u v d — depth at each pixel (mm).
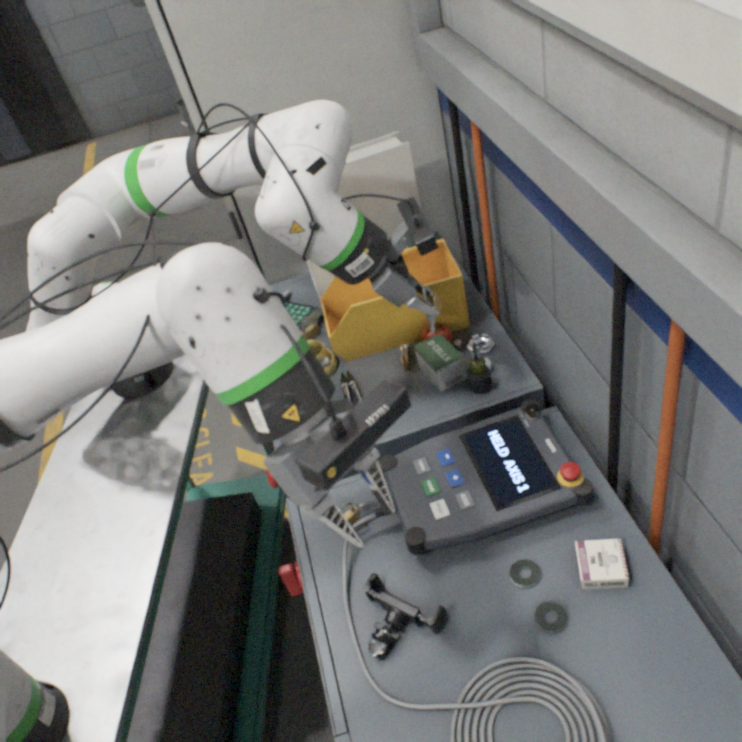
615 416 1074
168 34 1349
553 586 975
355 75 1485
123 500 1434
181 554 1945
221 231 3936
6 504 2687
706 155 697
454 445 1135
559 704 856
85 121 5340
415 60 1499
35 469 2799
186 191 1166
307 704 1898
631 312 977
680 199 767
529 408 1131
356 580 1043
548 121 990
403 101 1547
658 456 954
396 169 1438
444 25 1367
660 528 1057
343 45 1442
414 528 1032
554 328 1320
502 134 1093
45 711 1074
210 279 627
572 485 1031
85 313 753
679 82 677
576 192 897
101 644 1199
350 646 969
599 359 1151
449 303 1368
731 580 948
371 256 1042
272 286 1667
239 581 1850
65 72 5102
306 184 971
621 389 1039
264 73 1436
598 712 842
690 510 1001
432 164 1658
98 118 5351
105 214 1187
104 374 760
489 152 1352
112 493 1455
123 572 1301
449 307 1374
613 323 958
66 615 1257
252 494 2064
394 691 912
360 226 1025
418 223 1046
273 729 1867
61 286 1182
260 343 648
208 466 2623
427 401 1285
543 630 929
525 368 1297
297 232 983
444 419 1244
